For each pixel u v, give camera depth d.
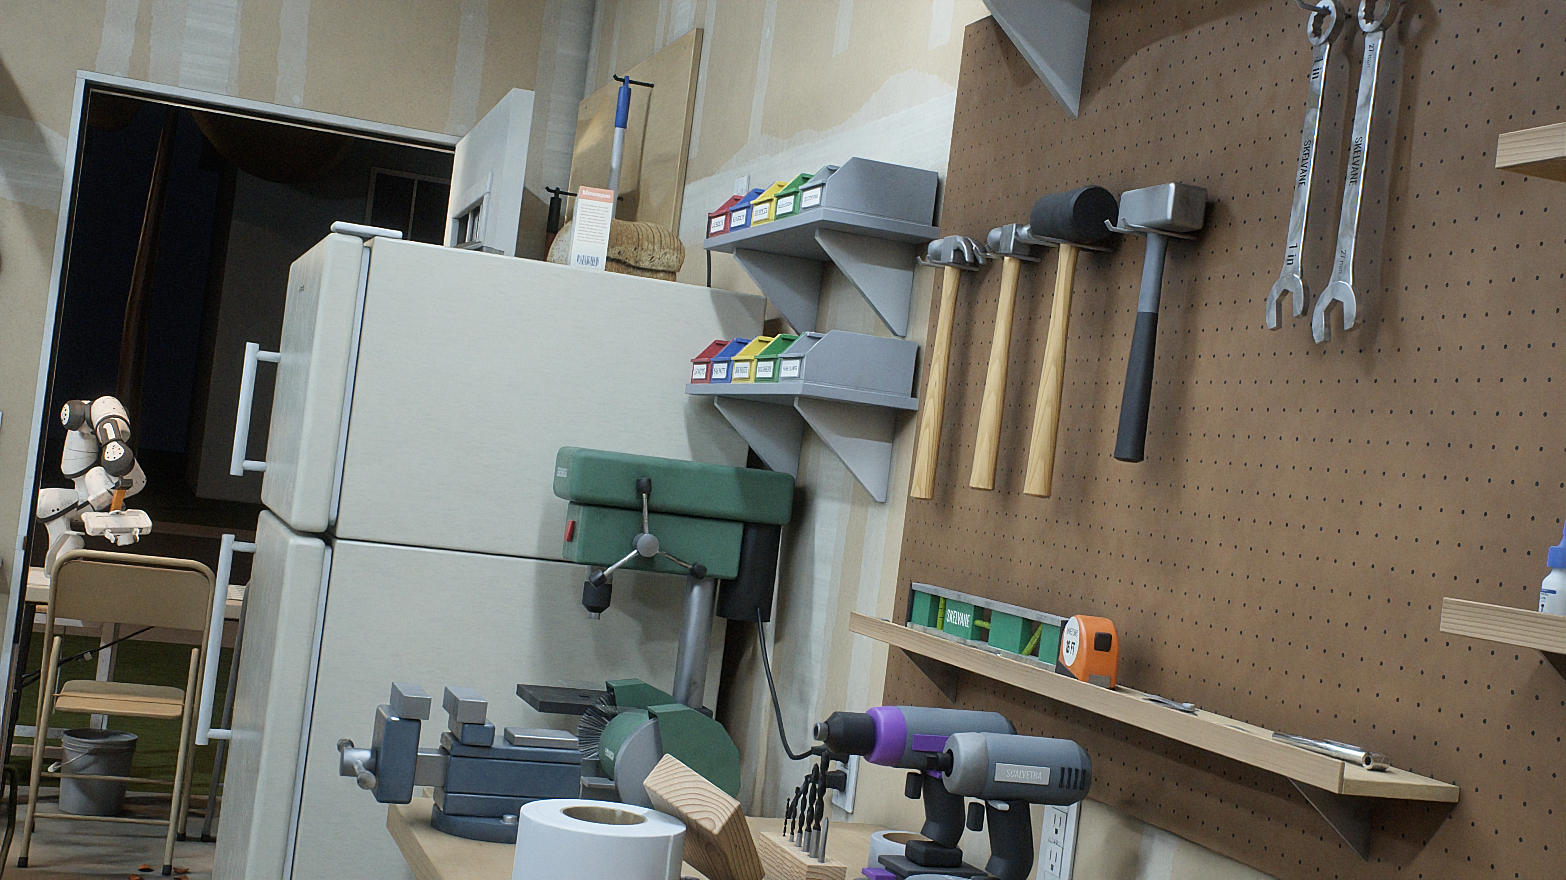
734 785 2.474
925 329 2.550
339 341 2.856
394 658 2.896
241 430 3.429
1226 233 1.825
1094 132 2.109
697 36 3.802
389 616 2.892
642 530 2.801
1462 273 1.493
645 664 3.026
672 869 1.724
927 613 2.280
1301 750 1.436
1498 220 1.461
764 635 3.017
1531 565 1.382
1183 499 1.840
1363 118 1.594
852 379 2.514
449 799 2.098
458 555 2.924
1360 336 1.606
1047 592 2.082
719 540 2.841
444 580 2.918
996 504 2.229
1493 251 1.462
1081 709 1.979
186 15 4.518
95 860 5.434
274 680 2.842
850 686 2.648
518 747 2.124
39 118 4.419
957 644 2.031
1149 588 1.880
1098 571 1.980
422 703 2.074
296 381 3.056
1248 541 1.727
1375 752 1.522
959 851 1.899
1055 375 2.022
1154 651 1.857
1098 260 2.064
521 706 2.962
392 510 2.889
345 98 4.643
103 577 5.426
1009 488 2.202
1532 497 1.389
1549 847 1.332
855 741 1.848
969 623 2.167
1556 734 1.338
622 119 4.039
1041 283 2.188
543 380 2.959
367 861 2.891
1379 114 1.619
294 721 2.850
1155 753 1.833
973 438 2.311
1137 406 1.863
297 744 2.856
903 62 2.747
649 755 2.451
